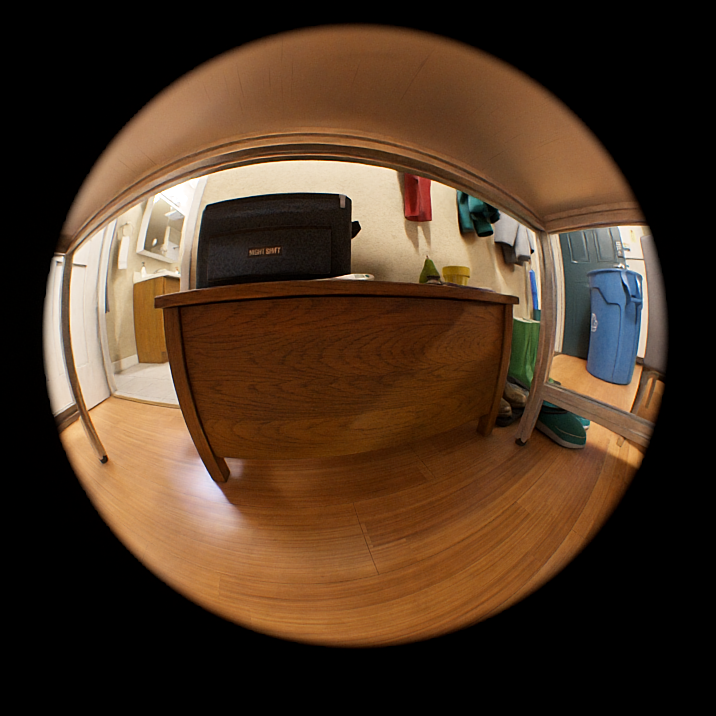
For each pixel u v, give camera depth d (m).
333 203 0.350
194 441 0.291
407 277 0.749
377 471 0.426
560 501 0.137
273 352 0.324
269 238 0.322
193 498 0.229
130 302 0.957
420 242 0.741
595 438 0.224
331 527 0.254
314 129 0.164
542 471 0.261
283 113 0.124
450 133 0.155
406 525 0.251
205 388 0.298
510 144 0.125
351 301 0.344
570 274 1.083
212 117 0.082
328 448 0.376
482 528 0.191
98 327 0.392
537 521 0.132
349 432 0.381
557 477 0.210
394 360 0.380
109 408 0.348
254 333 0.312
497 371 0.472
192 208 0.481
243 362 0.313
